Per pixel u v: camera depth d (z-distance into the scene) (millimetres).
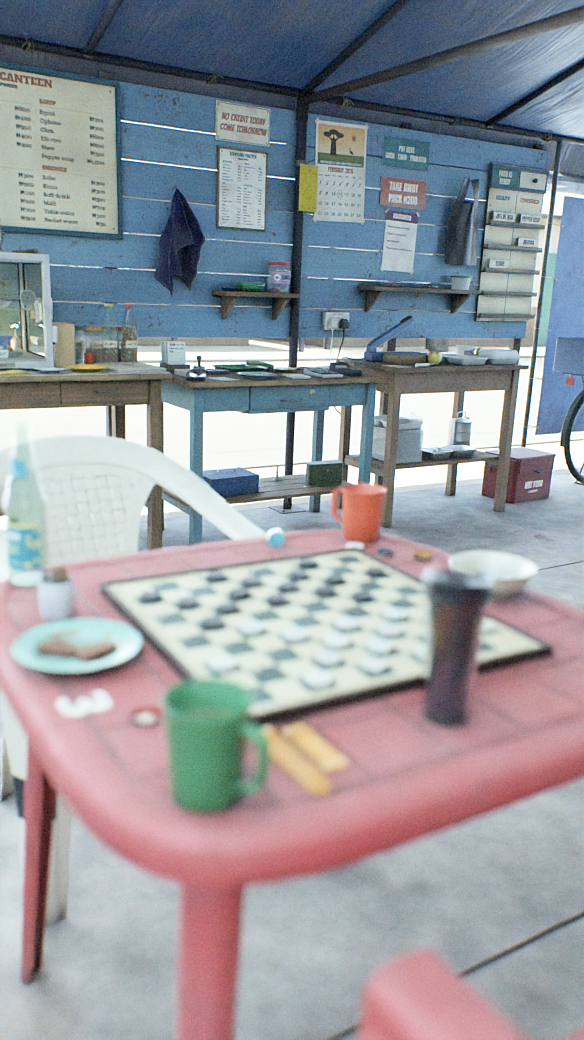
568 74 4064
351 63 3754
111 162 3603
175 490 1930
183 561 1390
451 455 4522
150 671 994
